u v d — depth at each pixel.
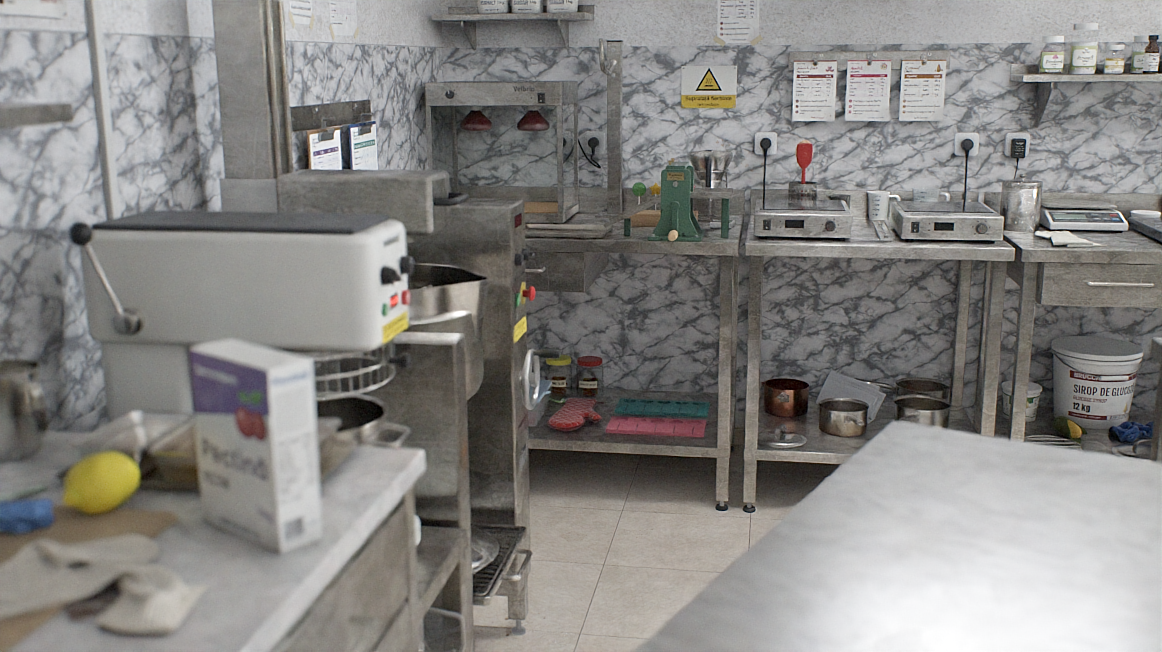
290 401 1.285
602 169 4.254
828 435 3.816
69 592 1.194
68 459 1.624
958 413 4.045
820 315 4.238
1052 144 3.972
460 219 2.614
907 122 4.036
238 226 1.815
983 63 3.952
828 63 3.989
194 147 2.455
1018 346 3.473
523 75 4.226
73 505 1.383
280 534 1.300
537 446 3.805
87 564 1.271
